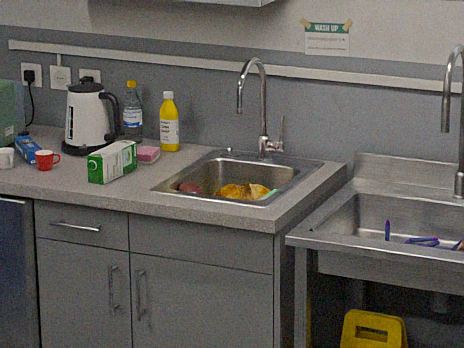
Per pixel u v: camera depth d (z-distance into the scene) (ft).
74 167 14.106
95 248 13.582
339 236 12.443
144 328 13.610
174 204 12.943
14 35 15.550
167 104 14.500
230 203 12.960
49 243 13.805
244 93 14.523
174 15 14.611
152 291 13.441
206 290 13.170
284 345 13.112
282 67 14.191
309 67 14.117
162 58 14.764
